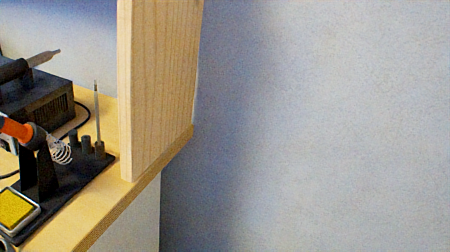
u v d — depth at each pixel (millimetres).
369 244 593
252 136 589
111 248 486
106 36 616
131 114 399
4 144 452
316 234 633
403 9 400
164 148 525
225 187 669
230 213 698
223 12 507
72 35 650
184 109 552
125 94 386
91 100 636
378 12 416
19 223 348
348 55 461
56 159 434
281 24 480
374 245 590
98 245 446
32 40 706
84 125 561
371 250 598
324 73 488
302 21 466
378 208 552
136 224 549
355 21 435
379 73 453
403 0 395
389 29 420
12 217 346
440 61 408
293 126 549
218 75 561
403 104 457
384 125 484
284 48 495
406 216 535
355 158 528
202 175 679
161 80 445
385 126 484
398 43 423
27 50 729
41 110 486
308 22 463
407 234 550
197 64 567
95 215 399
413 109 454
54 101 508
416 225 534
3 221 339
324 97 505
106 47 629
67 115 549
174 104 509
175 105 513
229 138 611
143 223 577
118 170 476
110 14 590
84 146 473
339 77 481
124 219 501
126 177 455
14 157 465
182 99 532
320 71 489
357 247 608
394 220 549
